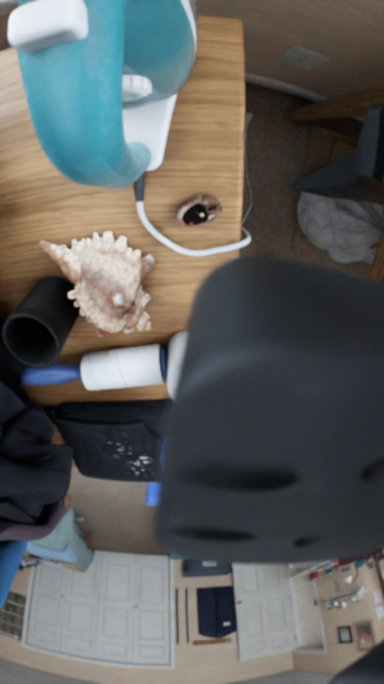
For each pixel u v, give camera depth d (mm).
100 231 300
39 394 450
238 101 219
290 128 782
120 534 3096
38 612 2585
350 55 306
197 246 315
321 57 361
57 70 55
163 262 325
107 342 389
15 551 335
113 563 3605
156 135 211
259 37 356
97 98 68
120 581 3362
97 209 285
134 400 452
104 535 3168
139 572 3541
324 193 120
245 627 2686
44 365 294
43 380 379
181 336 367
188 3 85
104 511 2565
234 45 178
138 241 309
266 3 217
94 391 444
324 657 1659
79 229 297
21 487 302
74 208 282
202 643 2540
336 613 1959
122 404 444
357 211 684
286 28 288
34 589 2900
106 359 361
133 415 426
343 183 92
